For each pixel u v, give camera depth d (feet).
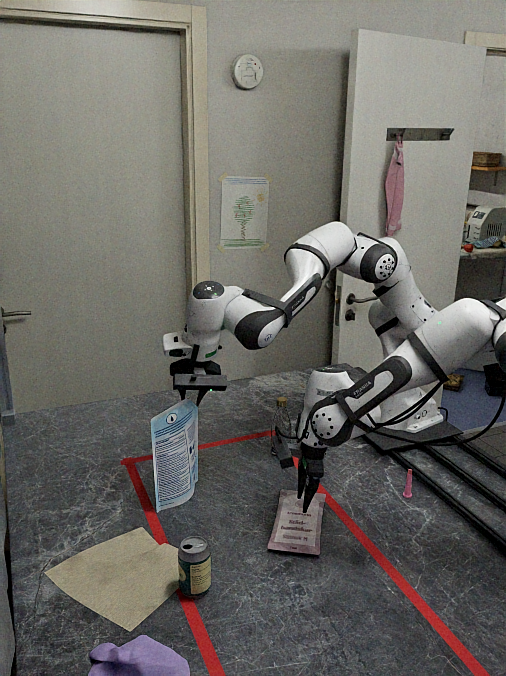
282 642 3.758
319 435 4.137
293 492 5.199
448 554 4.548
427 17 8.509
